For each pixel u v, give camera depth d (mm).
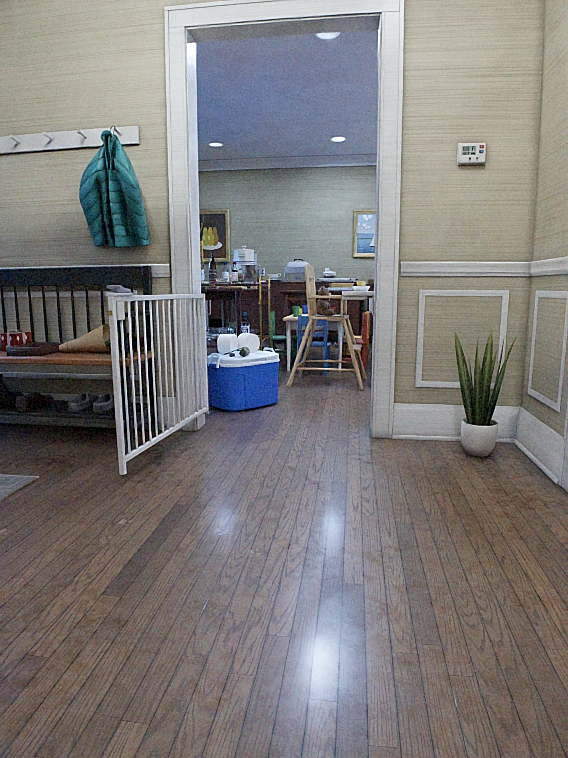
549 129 2170
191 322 2673
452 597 1258
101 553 1476
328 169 7257
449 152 2368
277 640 1106
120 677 990
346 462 2273
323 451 2430
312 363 5322
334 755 816
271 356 3336
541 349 2265
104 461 2283
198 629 1142
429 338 2540
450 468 2187
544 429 2184
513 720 877
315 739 849
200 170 7494
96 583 1321
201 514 1745
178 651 1069
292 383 4192
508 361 2507
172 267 2631
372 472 2147
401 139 2368
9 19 2529
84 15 2476
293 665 1029
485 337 2502
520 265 2401
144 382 2793
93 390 2845
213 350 6479
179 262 2627
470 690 953
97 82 2530
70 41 2509
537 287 2326
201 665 1028
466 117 2329
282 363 5326
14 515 1719
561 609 1196
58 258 2731
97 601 1242
